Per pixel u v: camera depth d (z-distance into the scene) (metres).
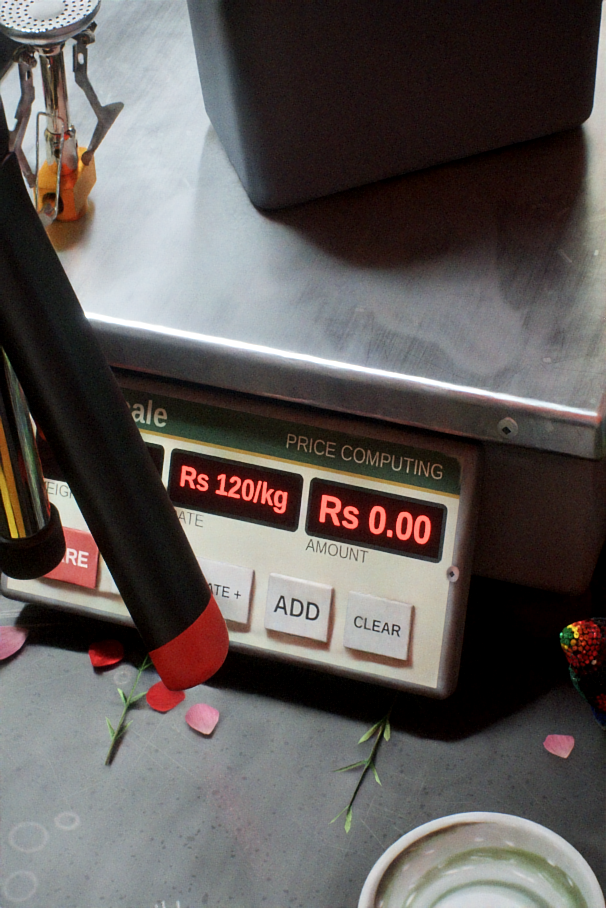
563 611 1.112
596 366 1.038
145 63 1.222
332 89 1.098
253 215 1.128
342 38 1.085
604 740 1.071
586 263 1.088
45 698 1.107
